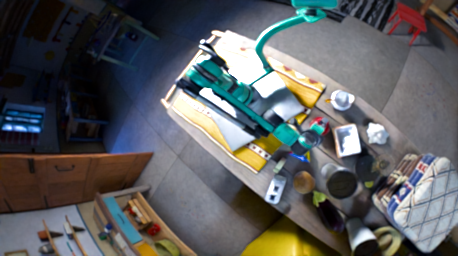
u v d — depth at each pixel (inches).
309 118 23.85
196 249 62.04
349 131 20.59
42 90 75.48
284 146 25.02
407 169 14.50
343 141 20.76
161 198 71.06
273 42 55.74
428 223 7.75
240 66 28.05
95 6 56.10
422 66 31.60
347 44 44.95
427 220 7.97
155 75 78.66
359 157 20.36
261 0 58.75
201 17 71.07
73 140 75.85
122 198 74.75
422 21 20.66
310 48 50.36
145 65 83.86
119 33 81.38
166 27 81.38
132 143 81.99
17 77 47.34
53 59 91.59
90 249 35.18
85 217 46.92
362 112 20.60
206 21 69.32
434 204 7.90
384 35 38.28
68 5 64.62
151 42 85.12
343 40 45.50
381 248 15.12
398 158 17.46
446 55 23.63
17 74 47.73
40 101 67.85
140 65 86.18
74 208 45.65
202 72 10.92
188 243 63.91
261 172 26.04
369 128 19.75
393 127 18.25
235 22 62.82
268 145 25.82
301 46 51.64
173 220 67.73
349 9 43.20
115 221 42.26
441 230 5.93
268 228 51.23
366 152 19.96
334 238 20.00
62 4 56.79
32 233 16.93
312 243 27.71
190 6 76.10
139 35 77.34
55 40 78.94
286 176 24.49
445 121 26.95
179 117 33.19
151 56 82.65
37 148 47.01
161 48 79.86
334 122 22.32
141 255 36.65
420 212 8.79
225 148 28.52
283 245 28.74
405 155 16.91
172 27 79.00
